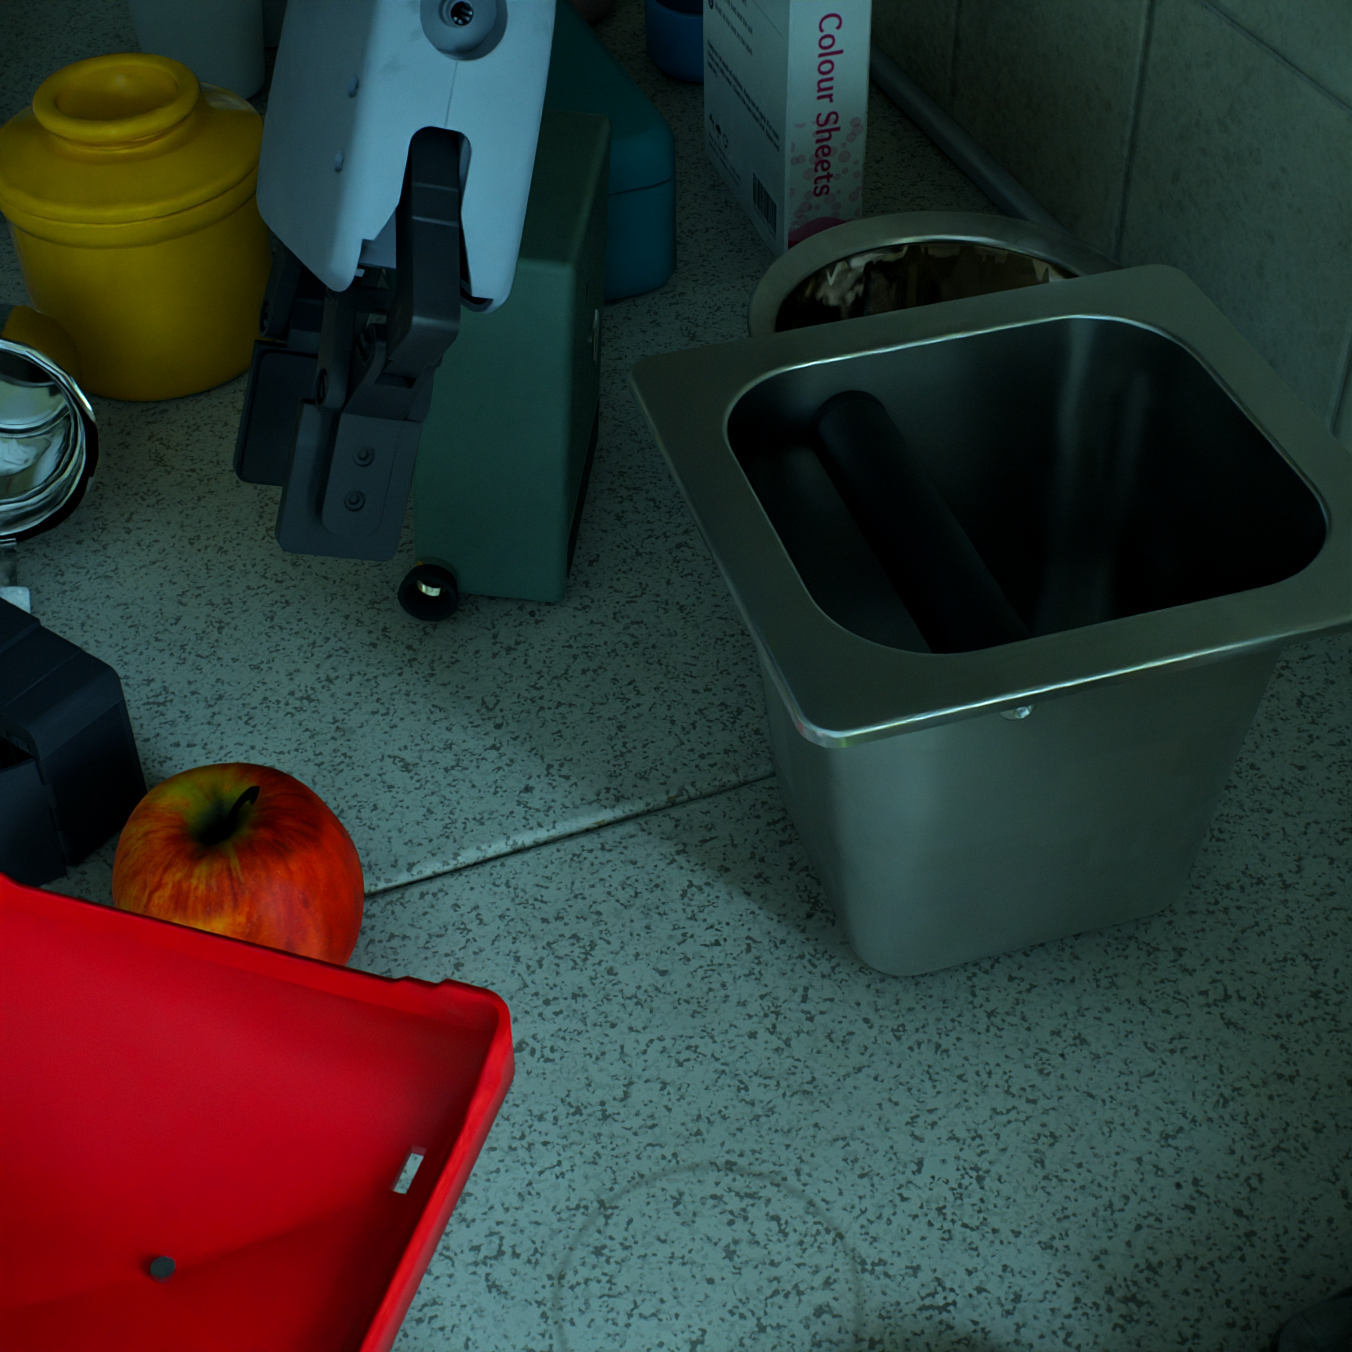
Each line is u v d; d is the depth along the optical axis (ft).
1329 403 2.538
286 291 1.922
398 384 1.730
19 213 2.635
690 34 3.394
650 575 2.525
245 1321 1.314
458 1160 1.384
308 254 1.743
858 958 2.079
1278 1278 1.810
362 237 1.673
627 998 2.044
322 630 2.455
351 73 1.662
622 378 2.837
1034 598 2.234
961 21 3.187
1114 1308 1.790
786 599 1.741
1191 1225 1.850
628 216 2.889
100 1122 1.427
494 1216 1.863
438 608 2.456
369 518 1.799
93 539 2.587
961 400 2.078
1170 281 2.103
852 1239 1.842
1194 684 1.820
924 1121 1.934
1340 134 2.393
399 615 2.474
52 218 2.609
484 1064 1.419
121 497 2.649
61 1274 1.340
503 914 2.126
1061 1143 1.915
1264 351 2.641
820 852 2.062
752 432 2.001
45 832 2.123
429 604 2.461
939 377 2.056
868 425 1.990
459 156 1.701
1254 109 2.536
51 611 2.485
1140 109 2.775
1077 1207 1.864
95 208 2.596
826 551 2.123
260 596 2.502
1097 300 2.078
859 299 2.753
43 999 1.507
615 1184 1.887
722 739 2.313
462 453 2.352
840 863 1.973
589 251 2.327
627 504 2.629
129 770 2.183
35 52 3.582
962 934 2.002
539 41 1.685
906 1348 1.764
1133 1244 1.836
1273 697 2.356
